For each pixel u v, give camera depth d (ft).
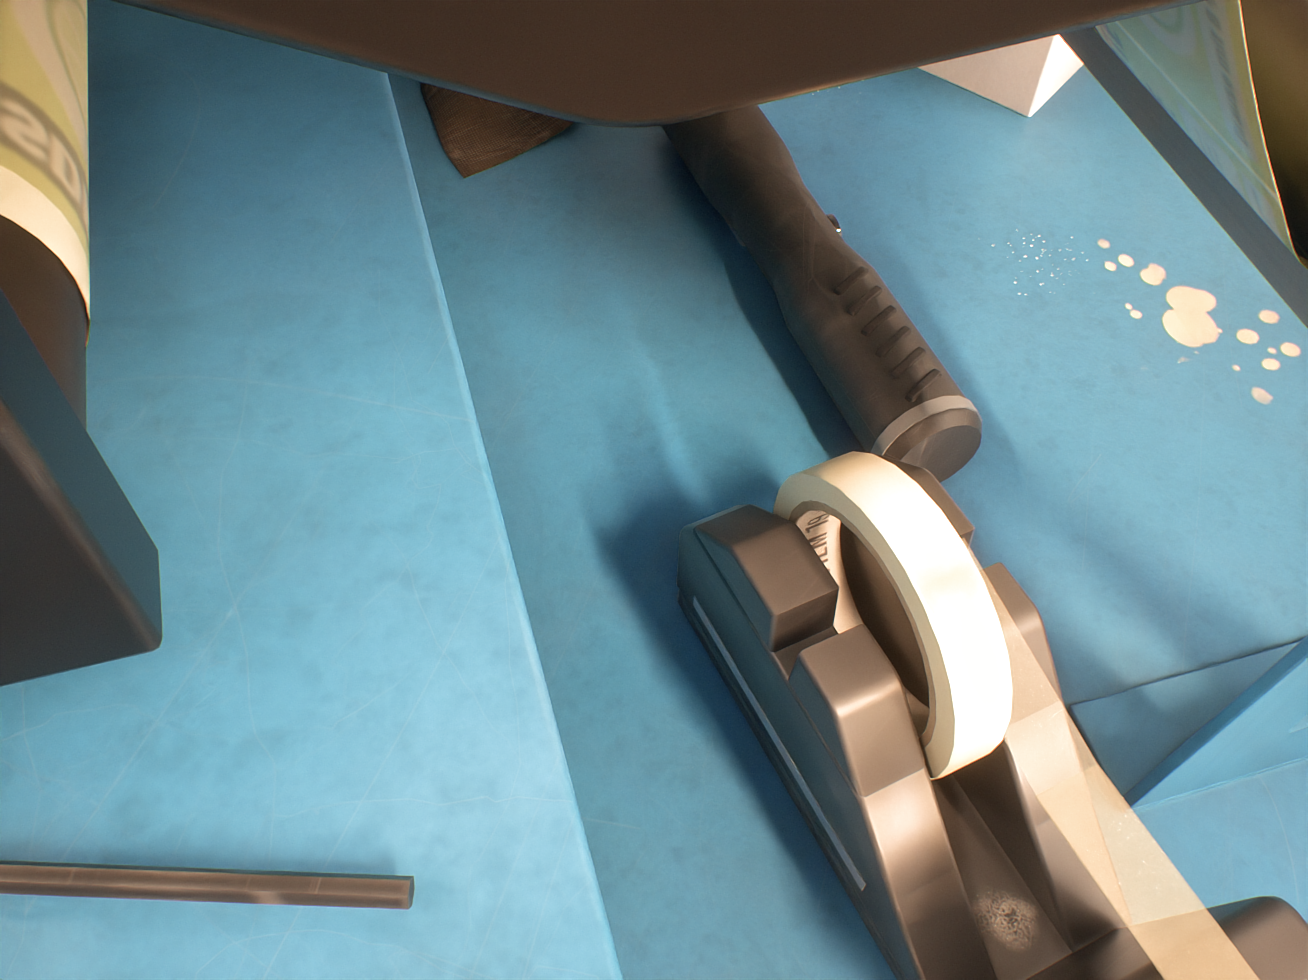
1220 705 1.333
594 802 1.266
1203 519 1.503
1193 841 1.252
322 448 0.709
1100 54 1.324
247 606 0.643
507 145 1.914
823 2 0.283
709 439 1.566
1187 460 1.560
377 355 0.754
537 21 0.265
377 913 0.547
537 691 0.616
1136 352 1.675
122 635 0.555
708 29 0.280
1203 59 0.844
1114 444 1.574
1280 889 1.223
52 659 0.554
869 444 1.466
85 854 0.560
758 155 1.702
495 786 0.585
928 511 1.036
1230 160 0.954
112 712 0.604
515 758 0.593
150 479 0.693
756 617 1.143
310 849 0.564
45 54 0.661
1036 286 1.751
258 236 0.818
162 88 0.917
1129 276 1.767
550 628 1.392
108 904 0.547
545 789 0.584
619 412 1.591
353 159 0.869
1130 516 1.504
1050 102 2.021
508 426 1.573
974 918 1.105
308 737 0.598
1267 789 1.288
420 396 0.734
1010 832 1.162
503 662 0.625
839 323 1.516
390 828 0.571
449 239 1.788
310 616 0.640
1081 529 1.490
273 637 0.632
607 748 1.303
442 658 0.626
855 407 1.481
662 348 1.662
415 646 0.630
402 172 0.862
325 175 0.858
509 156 1.898
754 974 1.164
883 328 1.493
